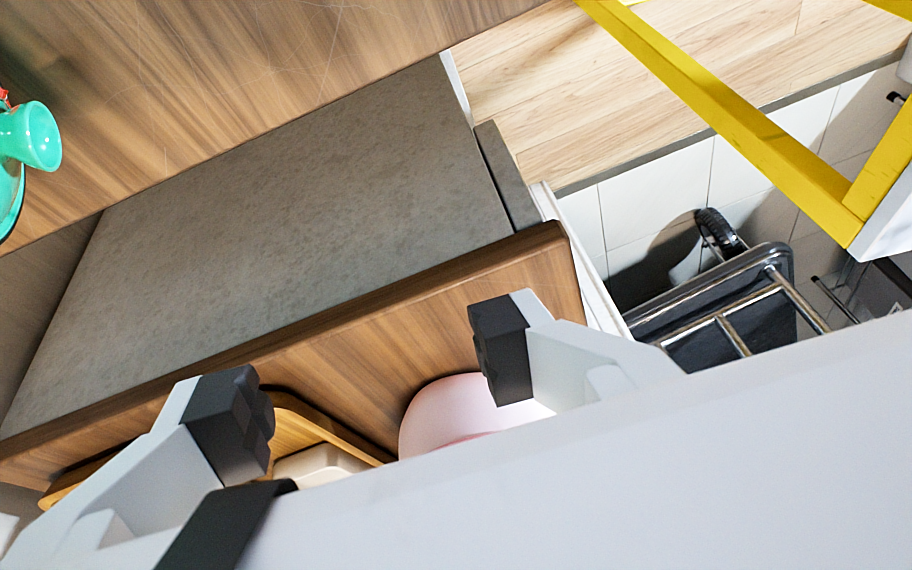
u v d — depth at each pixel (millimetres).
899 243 370
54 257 467
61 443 317
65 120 214
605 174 1275
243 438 87
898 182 334
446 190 336
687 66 559
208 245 403
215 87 217
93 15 188
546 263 278
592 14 745
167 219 457
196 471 85
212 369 303
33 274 440
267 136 491
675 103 1155
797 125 1285
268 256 363
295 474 366
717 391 55
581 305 321
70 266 481
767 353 60
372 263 317
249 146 492
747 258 1235
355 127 438
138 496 75
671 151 1261
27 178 230
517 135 1134
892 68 1207
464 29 219
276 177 433
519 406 332
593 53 1019
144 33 196
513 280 284
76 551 61
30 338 416
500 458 52
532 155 1186
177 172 245
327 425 343
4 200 181
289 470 370
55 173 231
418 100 427
